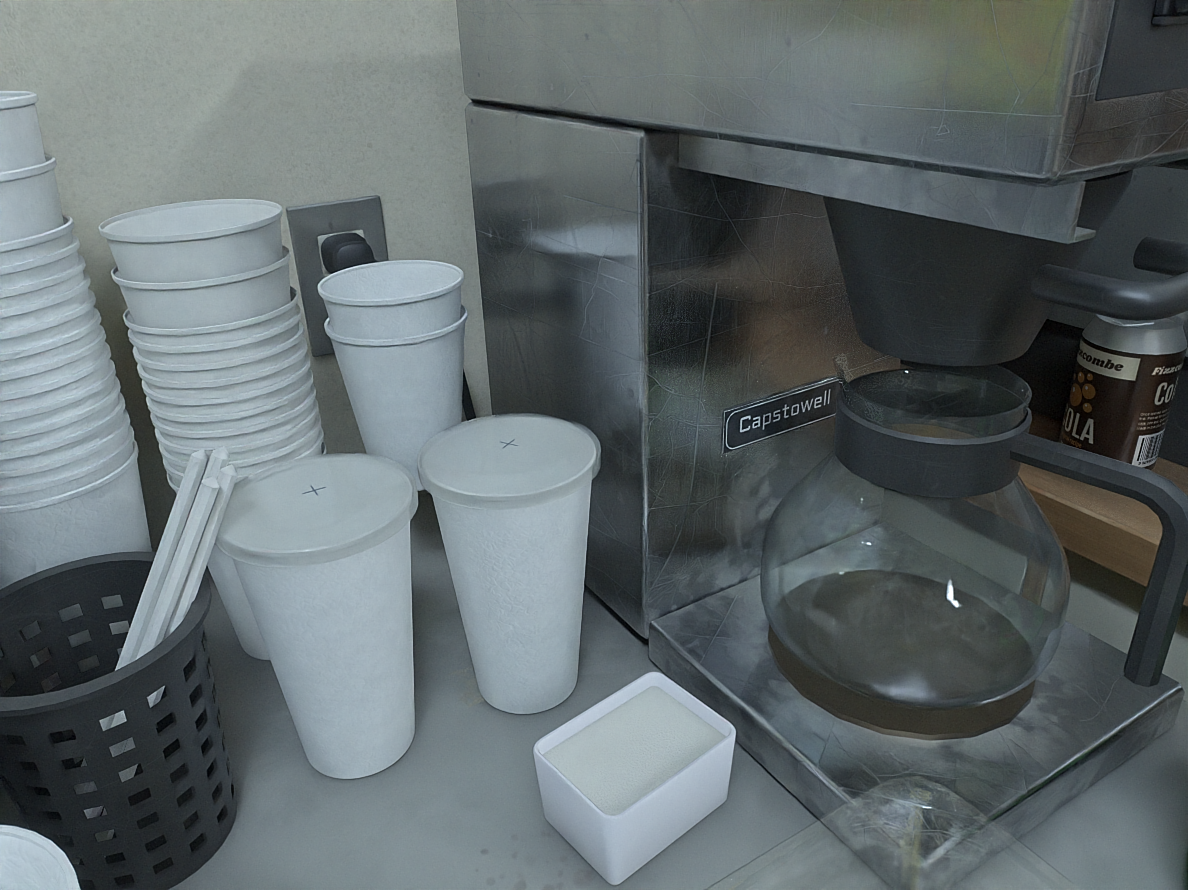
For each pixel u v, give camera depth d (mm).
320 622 434
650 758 445
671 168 451
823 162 370
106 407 482
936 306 392
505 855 447
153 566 437
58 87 549
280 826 468
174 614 420
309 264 662
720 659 525
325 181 652
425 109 671
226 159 612
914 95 299
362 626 445
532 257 567
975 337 399
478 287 747
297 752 515
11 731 373
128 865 420
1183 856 433
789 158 386
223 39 586
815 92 335
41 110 549
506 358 642
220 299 471
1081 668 508
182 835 432
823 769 448
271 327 496
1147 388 633
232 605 567
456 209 712
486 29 541
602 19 438
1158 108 281
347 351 542
